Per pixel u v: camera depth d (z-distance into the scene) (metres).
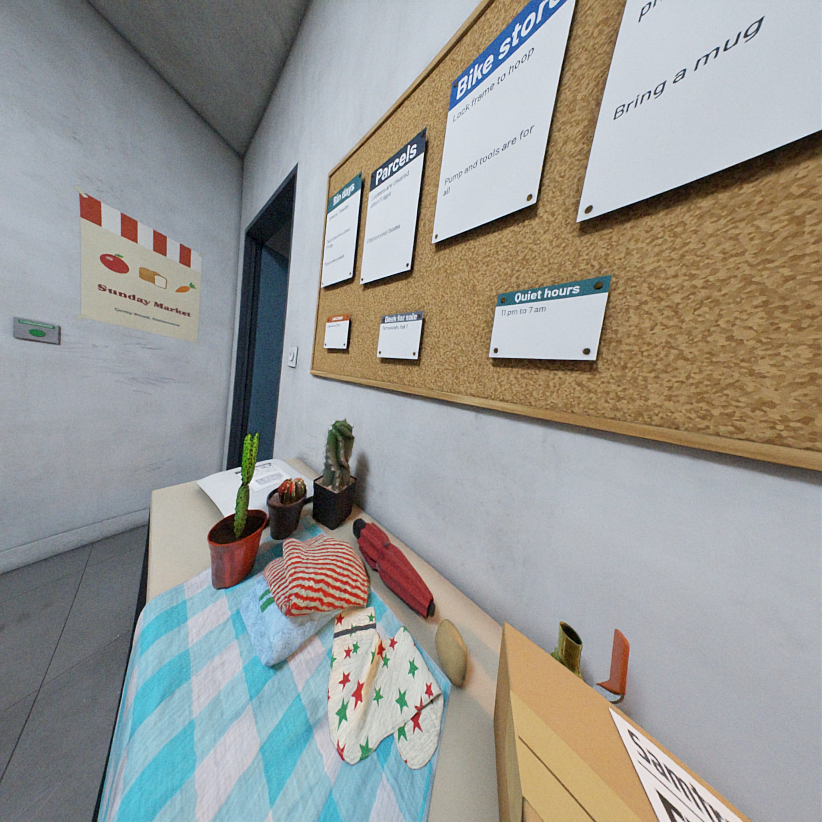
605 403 0.274
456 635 0.272
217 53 1.116
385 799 0.191
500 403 0.348
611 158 0.275
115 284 1.196
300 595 0.262
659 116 0.255
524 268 0.340
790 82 0.216
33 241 1.039
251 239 1.542
